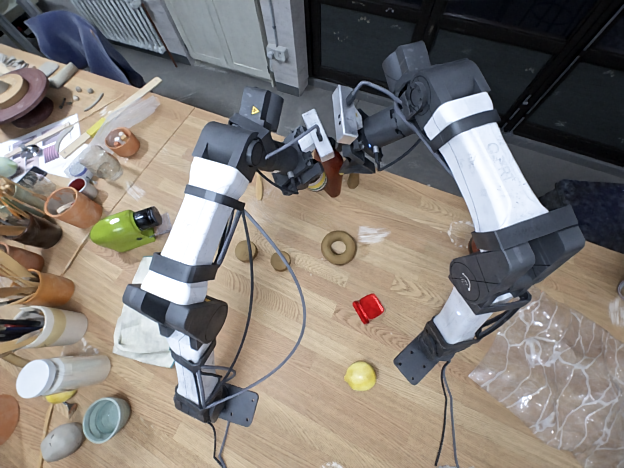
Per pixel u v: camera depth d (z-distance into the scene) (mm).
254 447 581
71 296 734
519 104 1578
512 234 262
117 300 728
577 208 1226
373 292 697
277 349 657
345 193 817
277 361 646
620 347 605
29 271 665
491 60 1464
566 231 266
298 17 1622
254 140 349
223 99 2126
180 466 574
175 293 307
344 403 604
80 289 746
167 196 851
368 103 2018
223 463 566
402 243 745
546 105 1536
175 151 922
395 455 561
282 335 669
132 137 898
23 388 500
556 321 614
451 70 315
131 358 656
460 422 577
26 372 511
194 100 2142
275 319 685
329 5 1585
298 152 482
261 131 357
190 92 2182
